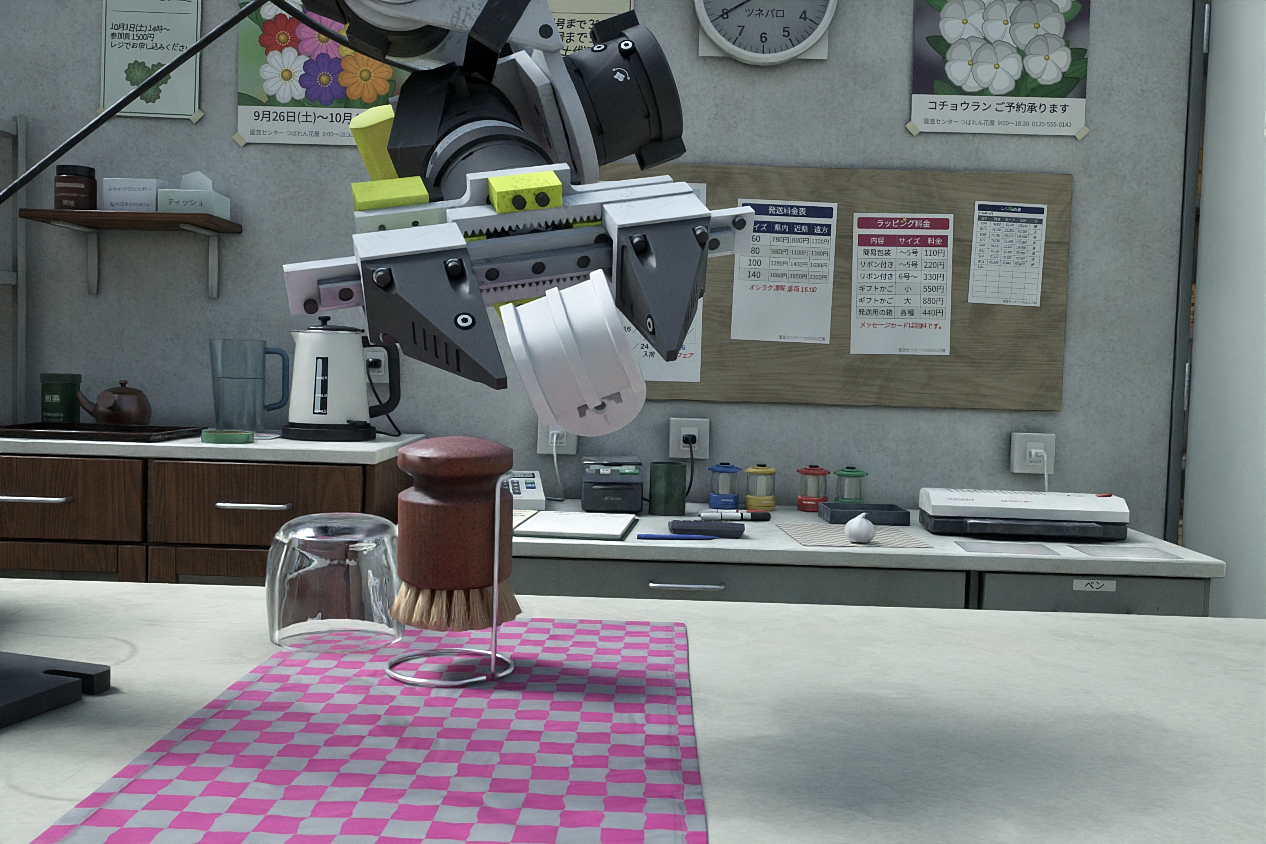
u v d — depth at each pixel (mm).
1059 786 475
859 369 2440
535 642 685
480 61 564
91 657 628
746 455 2470
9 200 2467
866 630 747
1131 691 621
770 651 685
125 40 2439
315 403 2198
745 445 2469
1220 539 2272
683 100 2432
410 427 2479
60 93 2453
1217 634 765
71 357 2483
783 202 2423
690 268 468
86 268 2472
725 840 411
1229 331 2262
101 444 2028
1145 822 439
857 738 529
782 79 2425
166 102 2444
